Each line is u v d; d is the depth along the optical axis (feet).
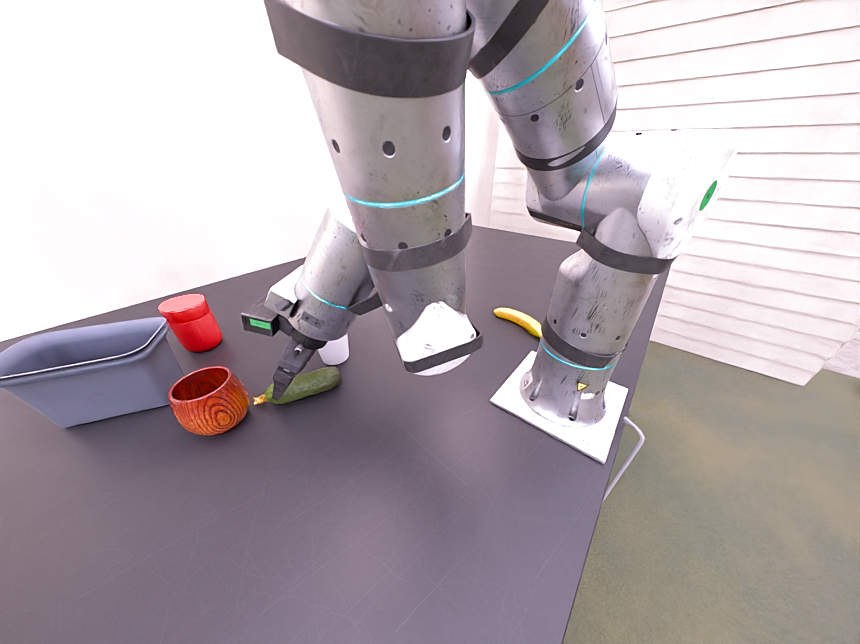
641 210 1.007
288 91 3.534
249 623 0.971
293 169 3.882
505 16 0.653
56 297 2.680
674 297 6.595
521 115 0.874
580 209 1.179
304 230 4.291
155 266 3.136
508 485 1.359
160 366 1.717
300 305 1.264
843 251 4.862
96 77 2.441
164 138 2.862
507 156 7.547
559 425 1.614
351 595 1.029
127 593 1.039
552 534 1.188
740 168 5.167
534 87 0.787
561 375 1.521
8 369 1.480
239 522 1.230
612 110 0.914
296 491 1.339
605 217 1.119
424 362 1.094
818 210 4.849
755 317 5.890
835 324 5.277
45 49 2.224
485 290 3.192
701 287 6.217
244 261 3.802
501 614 0.987
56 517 1.253
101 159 2.606
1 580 1.074
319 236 1.121
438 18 0.458
